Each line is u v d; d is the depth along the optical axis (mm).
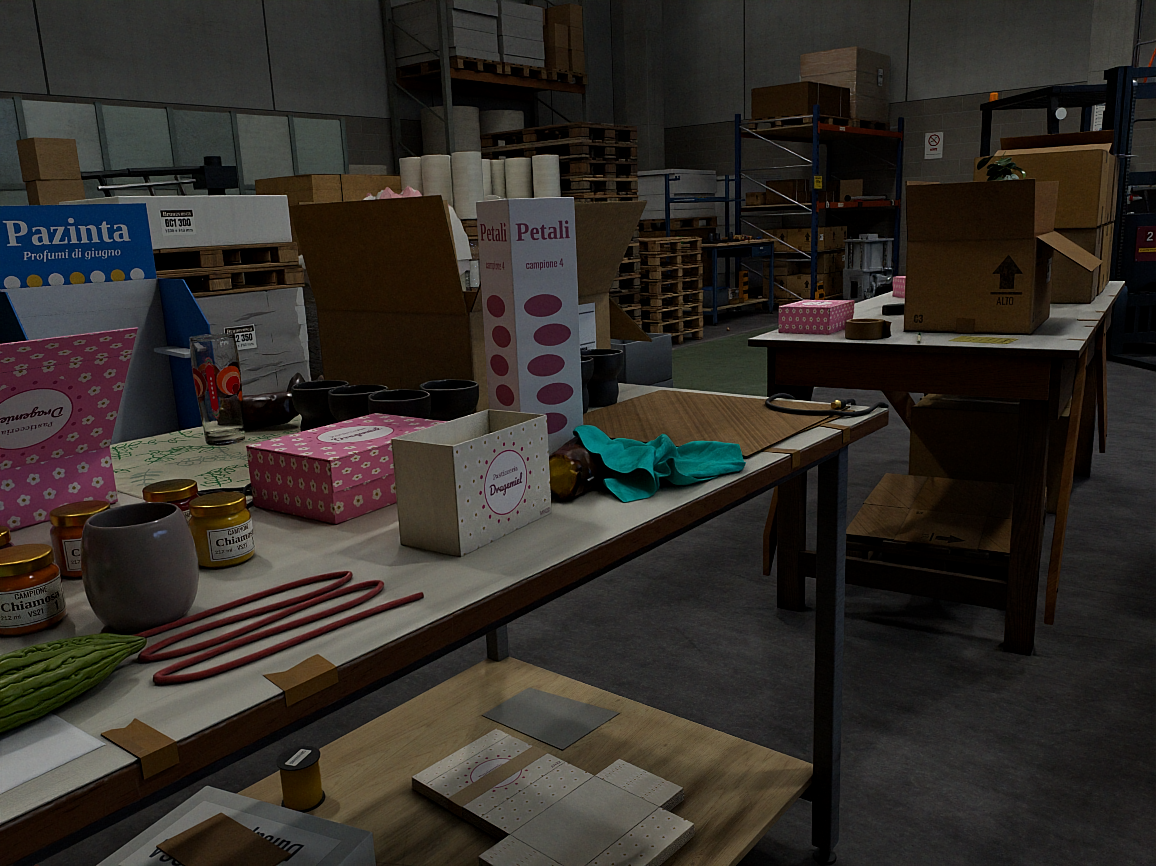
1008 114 12001
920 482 3679
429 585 906
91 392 1130
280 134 8817
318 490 1109
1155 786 1979
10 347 1006
